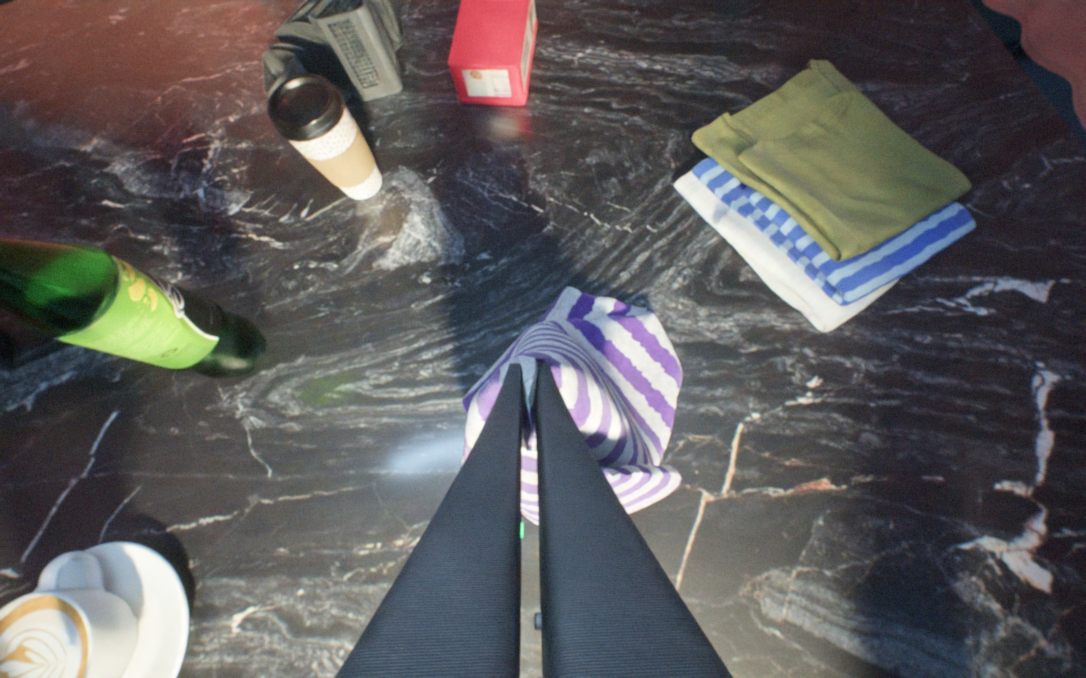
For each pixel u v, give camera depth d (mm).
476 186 453
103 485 388
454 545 73
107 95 529
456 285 422
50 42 565
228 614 350
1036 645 307
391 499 367
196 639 346
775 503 346
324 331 417
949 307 382
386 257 436
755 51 480
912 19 478
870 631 317
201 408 403
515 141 467
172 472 387
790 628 321
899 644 313
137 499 382
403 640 60
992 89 444
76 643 299
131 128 511
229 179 479
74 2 585
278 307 428
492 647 60
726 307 396
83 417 408
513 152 463
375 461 377
